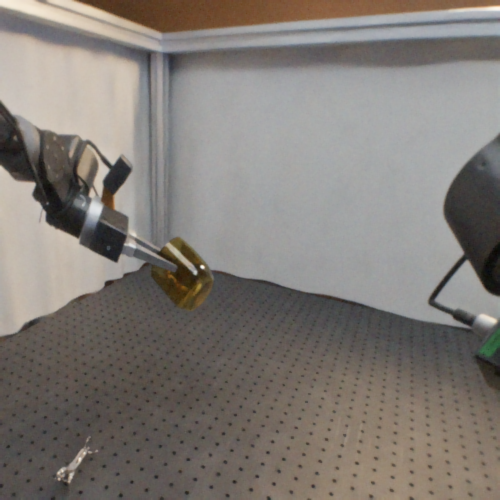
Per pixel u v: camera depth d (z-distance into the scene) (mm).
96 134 988
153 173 1198
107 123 1001
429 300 262
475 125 806
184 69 1097
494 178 175
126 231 520
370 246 1009
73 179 513
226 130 1094
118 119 1040
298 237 1090
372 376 762
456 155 840
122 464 552
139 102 1109
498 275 183
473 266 190
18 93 759
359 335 906
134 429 615
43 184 494
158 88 1094
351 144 951
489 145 182
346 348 852
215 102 1075
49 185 491
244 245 1179
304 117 982
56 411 646
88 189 549
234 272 1232
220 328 918
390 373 770
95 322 929
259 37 926
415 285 967
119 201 1104
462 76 794
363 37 816
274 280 1185
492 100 780
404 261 968
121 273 1186
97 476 532
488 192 176
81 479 526
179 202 1257
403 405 682
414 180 901
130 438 597
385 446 593
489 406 684
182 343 853
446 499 509
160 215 1238
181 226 1281
